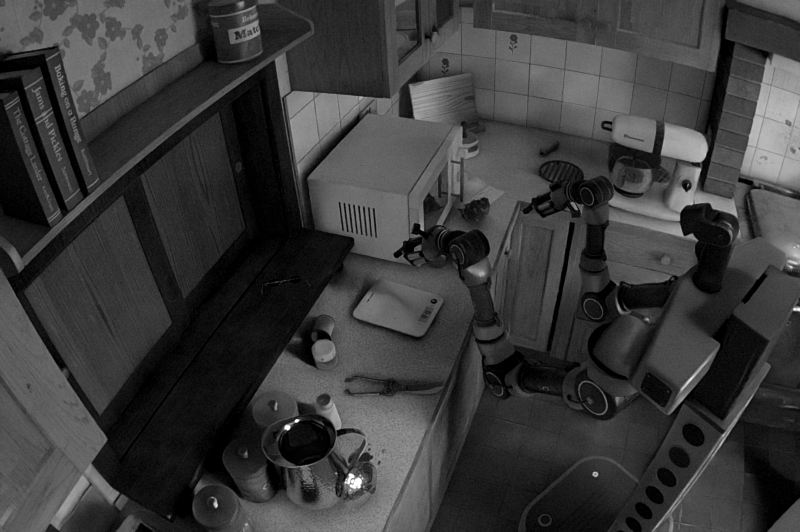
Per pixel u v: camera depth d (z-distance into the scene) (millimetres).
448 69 2407
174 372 1378
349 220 1739
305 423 1142
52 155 689
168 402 1307
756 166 2076
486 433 2364
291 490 1134
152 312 1342
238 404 1300
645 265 1994
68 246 1032
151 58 1021
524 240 2153
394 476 1254
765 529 1829
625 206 1924
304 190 1771
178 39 1079
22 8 682
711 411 1015
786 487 1950
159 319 1374
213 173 1496
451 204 1966
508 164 2207
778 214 1845
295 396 1436
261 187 1658
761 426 2211
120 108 975
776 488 1959
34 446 592
